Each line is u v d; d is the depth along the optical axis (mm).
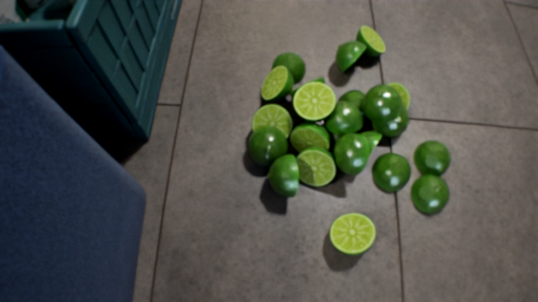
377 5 547
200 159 426
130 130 411
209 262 376
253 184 414
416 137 445
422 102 469
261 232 391
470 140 446
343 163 377
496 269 374
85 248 250
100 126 404
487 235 391
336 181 418
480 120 459
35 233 187
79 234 241
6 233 161
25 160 178
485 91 481
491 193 414
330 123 405
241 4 539
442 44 516
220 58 492
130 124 398
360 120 404
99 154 276
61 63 282
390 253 383
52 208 206
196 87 470
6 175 162
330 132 419
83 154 246
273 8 536
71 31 244
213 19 524
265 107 414
